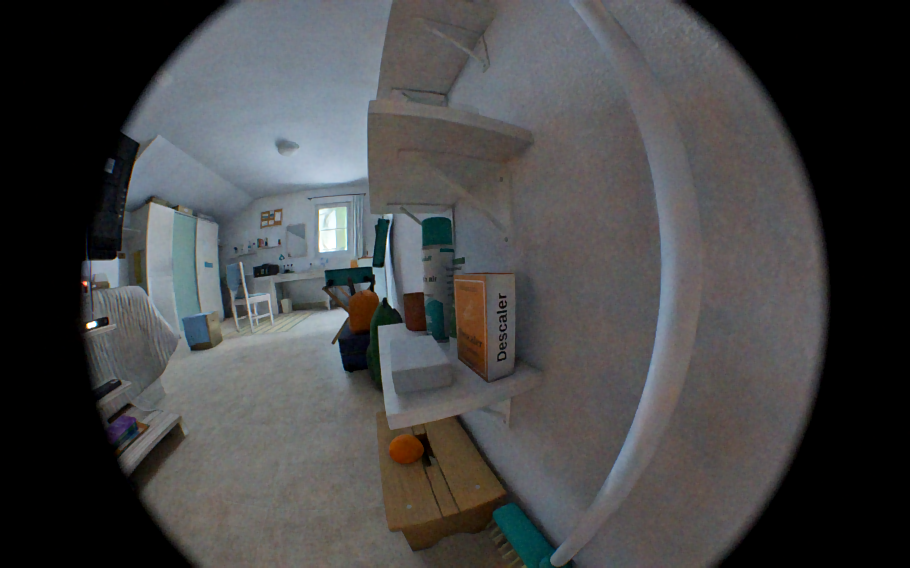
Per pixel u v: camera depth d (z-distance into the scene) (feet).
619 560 0.221
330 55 2.653
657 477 0.258
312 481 1.281
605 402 0.461
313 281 12.247
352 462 1.643
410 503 0.785
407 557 0.745
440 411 0.577
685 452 0.214
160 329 1.409
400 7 0.394
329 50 2.470
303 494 1.102
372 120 0.434
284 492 1.043
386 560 0.696
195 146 2.860
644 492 0.274
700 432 0.196
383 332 1.345
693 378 0.241
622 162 0.344
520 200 0.736
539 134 0.565
